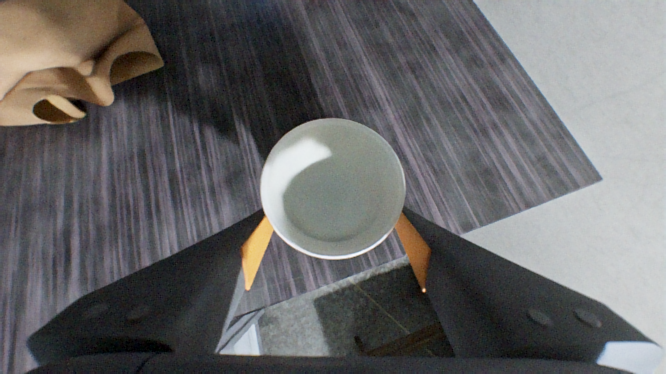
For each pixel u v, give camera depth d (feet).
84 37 0.612
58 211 0.593
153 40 0.779
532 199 0.651
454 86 0.769
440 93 0.757
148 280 0.223
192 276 0.229
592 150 0.826
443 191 0.649
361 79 0.764
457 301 0.220
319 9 0.862
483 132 0.716
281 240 0.591
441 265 0.258
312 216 0.550
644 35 0.632
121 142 0.661
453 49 0.822
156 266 0.245
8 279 0.538
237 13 0.840
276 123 0.699
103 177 0.626
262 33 0.813
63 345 0.171
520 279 0.220
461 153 0.690
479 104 0.749
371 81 0.763
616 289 0.874
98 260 0.560
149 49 0.704
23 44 0.547
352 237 0.429
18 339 0.501
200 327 0.201
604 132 0.779
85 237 0.575
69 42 0.593
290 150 0.449
